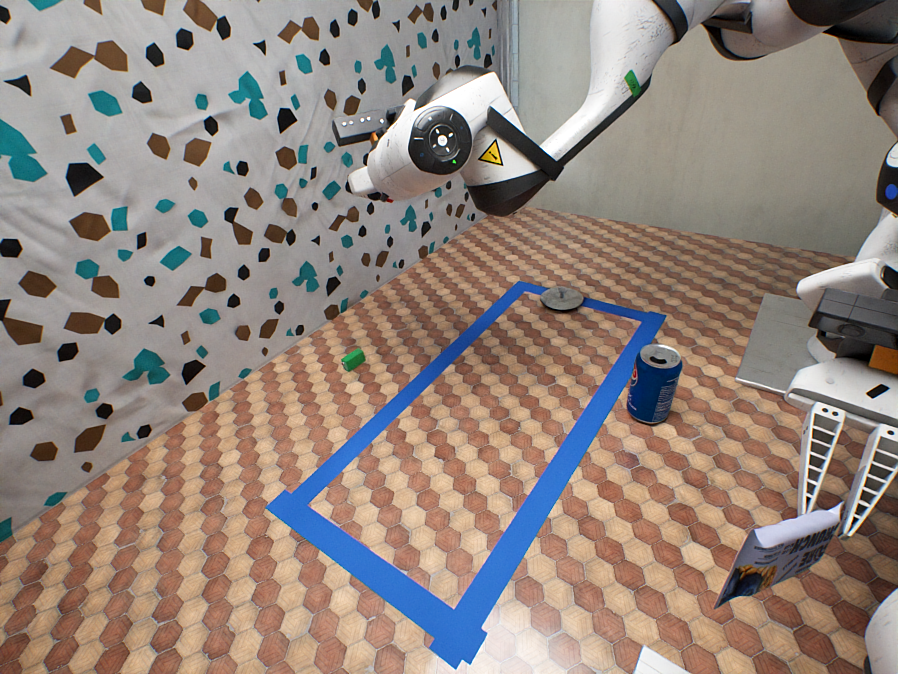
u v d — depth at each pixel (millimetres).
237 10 703
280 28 763
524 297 1056
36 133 563
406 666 489
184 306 773
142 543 638
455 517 624
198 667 507
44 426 662
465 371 866
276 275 901
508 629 508
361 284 1100
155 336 749
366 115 649
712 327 901
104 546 640
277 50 770
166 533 647
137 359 737
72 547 643
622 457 676
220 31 692
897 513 570
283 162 840
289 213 882
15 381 619
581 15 1298
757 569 298
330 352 956
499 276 1146
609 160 1464
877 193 408
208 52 688
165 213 706
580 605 520
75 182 607
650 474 648
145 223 688
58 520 682
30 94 548
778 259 1083
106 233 652
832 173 1154
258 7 726
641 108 1332
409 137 486
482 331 964
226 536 634
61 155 588
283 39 773
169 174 695
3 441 628
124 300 697
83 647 535
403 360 911
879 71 541
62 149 587
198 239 758
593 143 1466
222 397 873
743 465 646
